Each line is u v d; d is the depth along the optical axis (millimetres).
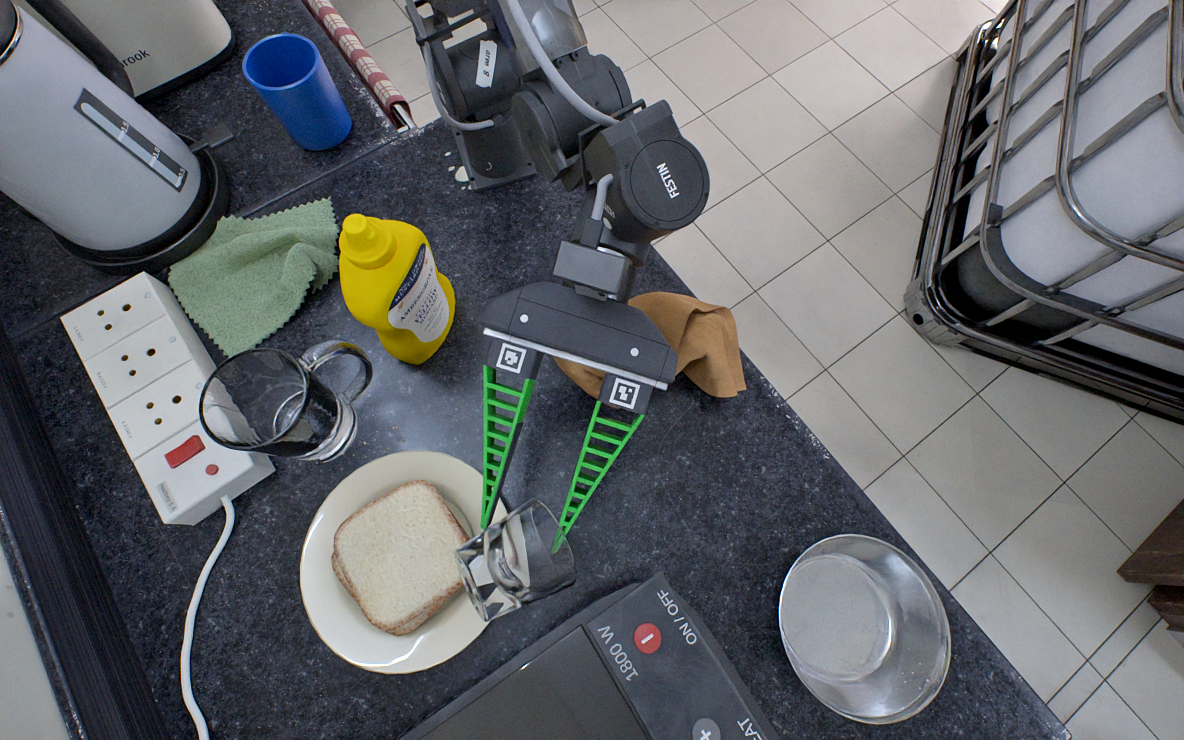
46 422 522
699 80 1801
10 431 480
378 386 540
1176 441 1425
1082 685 1230
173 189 543
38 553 432
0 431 471
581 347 376
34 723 367
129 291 528
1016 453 1405
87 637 426
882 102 1787
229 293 568
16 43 405
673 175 317
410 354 514
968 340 1509
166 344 510
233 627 467
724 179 1671
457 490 493
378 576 437
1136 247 987
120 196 505
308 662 459
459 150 631
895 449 1402
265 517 497
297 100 559
